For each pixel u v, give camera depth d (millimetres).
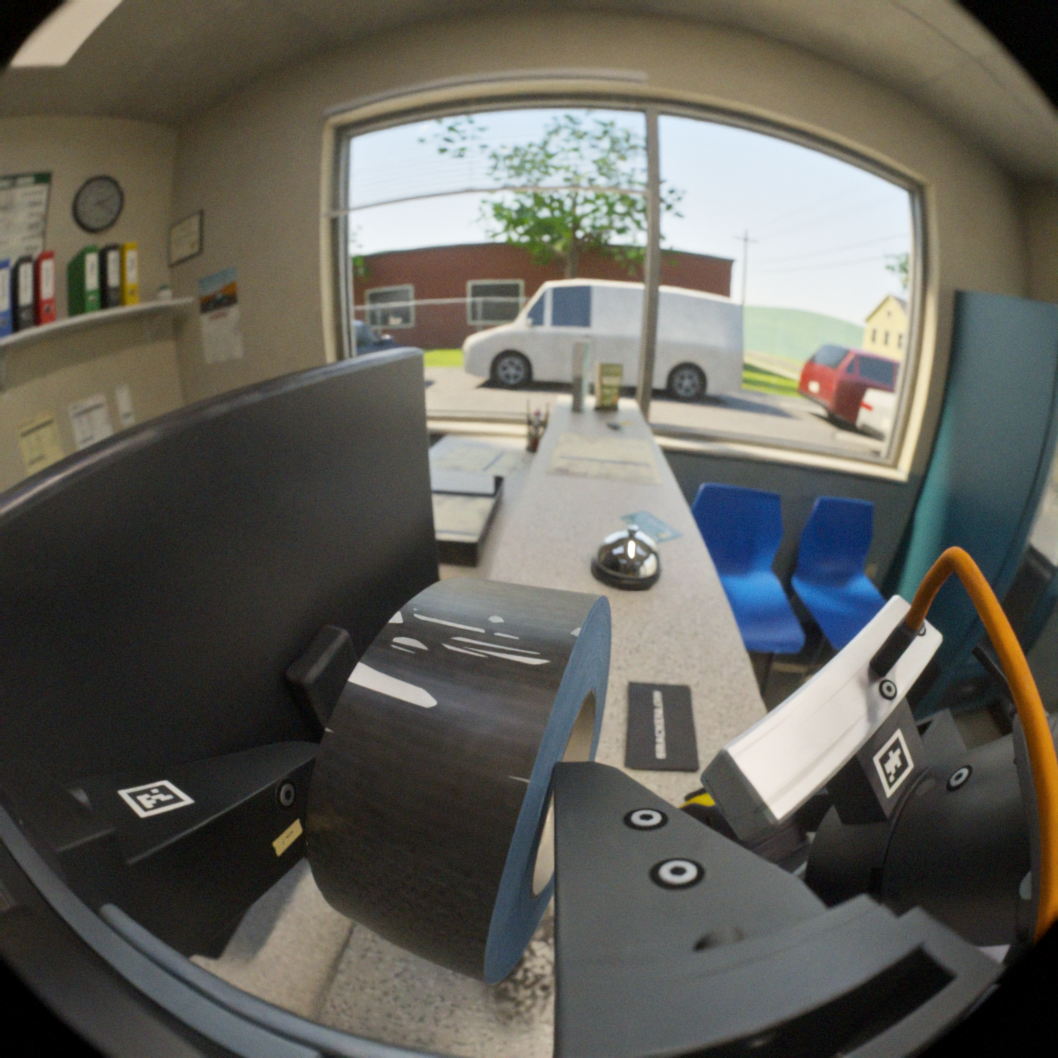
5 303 493
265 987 144
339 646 276
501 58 888
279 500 234
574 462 813
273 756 82
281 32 639
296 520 252
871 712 72
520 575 474
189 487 165
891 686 75
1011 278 664
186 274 1445
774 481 1448
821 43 479
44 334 756
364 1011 93
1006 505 729
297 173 1188
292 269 1394
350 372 288
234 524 198
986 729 870
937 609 1081
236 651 202
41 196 498
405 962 128
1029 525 603
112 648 120
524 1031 91
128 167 886
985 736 842
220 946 124
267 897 237
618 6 671
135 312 1186
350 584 324
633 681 324
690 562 494
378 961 126
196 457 167
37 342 805
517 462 1306
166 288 1309
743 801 72
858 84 565
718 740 266
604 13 710
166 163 1096
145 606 141
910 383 1177
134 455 130
